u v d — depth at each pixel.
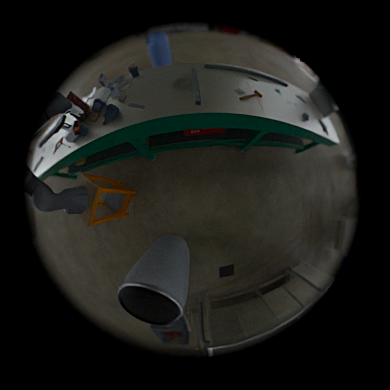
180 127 0.723
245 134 1.107
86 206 0.611
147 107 0.576
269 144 1.124
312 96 0.578
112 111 0.516
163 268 0.549
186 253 0.936
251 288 1.101
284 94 0.615
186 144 1.112
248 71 0.595
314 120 0.602
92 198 0.628
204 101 0.580
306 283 0.654
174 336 0.515
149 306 0.339
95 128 0.570
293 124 0.582
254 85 0.609
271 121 0.617
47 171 0.603
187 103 0.577
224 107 0.577
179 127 0.721
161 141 1.094
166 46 0.811
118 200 1.076
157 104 0.578
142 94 0.589
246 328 0.455
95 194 0.630
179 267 0.641
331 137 0.596
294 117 0.589
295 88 0.644
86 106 0.550
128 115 0.573
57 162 0.576
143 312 0.333
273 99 0.599
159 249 0.779
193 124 0.702
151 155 1.205
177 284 0.482
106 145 0.708
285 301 0.595
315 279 0.603
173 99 0.581
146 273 0.470
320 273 0.627
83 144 0.561
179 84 0.596
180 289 0.465
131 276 0.443
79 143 0.563
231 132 1.107
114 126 0.567
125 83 0.610
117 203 1.073
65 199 0.412
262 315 0.559
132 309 0.332
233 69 0.606
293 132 0.709
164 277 0.480
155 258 0.634
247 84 0.607
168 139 1.096
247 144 1.129
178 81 0.600
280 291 0.797
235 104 0.581
